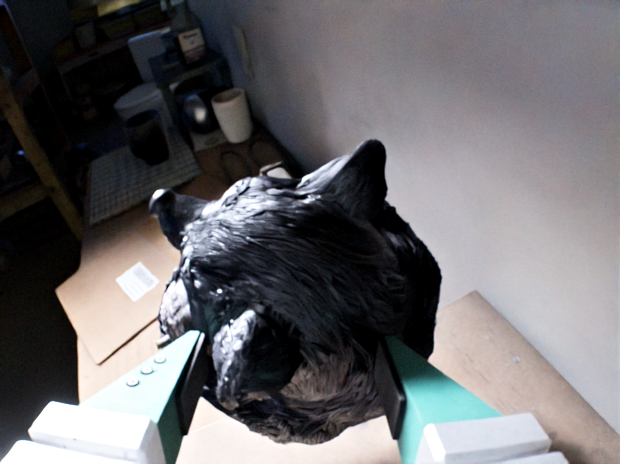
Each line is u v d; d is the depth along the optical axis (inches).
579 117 7.57
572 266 9.48
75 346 59.64
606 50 6.21
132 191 32.00
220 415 16.22
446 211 14.62
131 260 25.38
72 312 22.53
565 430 9.45
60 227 85.85
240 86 40.82
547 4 6.96
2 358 59.68
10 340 62.93
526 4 7.46
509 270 12.29
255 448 11.12
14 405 51.51
